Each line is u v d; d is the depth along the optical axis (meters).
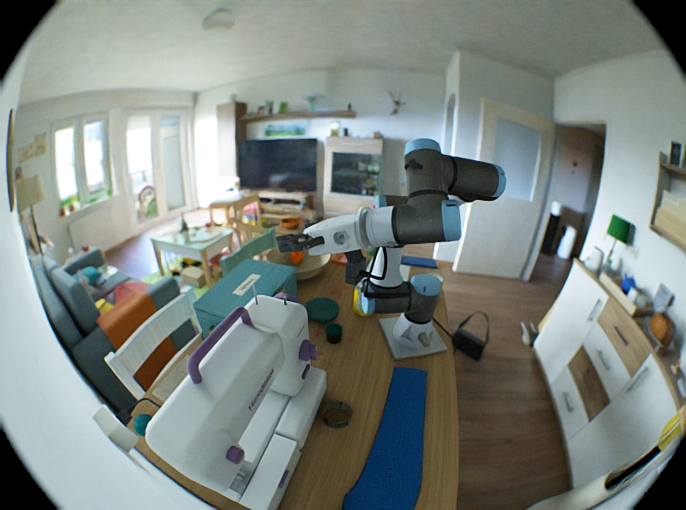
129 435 0.203
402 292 0.612
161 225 3.731
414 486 0.311
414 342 0.673
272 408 0.414
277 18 1.382
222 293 0.659
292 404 0.429
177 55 1.658
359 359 0.656
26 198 0.599
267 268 0.810
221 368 0.280
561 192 3.154
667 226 0.375
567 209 3.226
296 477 0.336
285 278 0.761
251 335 0.346
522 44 1.149
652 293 0.544
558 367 1.076
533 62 1.379
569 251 3.182
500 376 1.329
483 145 2.046
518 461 0.730
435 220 0.314
